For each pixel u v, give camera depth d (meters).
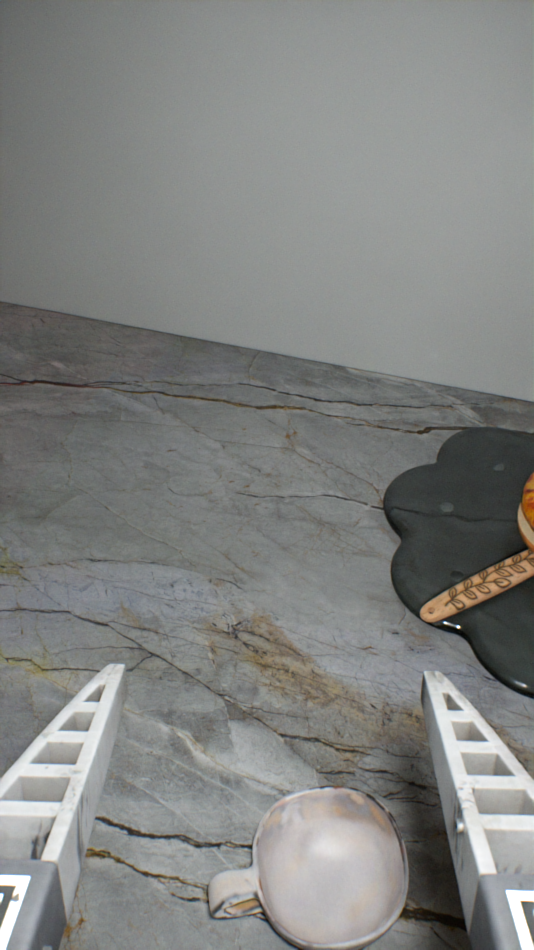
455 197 0.715
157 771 0.553
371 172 0.723
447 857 0.511
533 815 0.158
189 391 0.858
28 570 0.681
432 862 0.509
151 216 0.830
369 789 0.543
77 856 0.157
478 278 0.763
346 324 0.848
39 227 0.887
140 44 0.707
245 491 0.749
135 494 0.746
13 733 0.573
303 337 0.879
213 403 0.843
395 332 0.836
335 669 0.611
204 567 0.683
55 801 0.167
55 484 0.756
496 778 0.163
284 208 0.776
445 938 0.478
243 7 0.659
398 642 0.628
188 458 0.782
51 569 0.682
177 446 0.795
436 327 0.816
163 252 0.858
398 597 0.660
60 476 0.764
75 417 0.827
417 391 0.857
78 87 0.755
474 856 0.145
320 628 0.638
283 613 0.648
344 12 0.638
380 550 0.696
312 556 0.692
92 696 0.191
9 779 0.162
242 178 0.767
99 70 0.736
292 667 0.612
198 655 0.620
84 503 0.738
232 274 0.849
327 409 0.836
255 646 0.626
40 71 0.756
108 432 0.810
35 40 0.736
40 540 0.705
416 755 0.561
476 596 0.625
